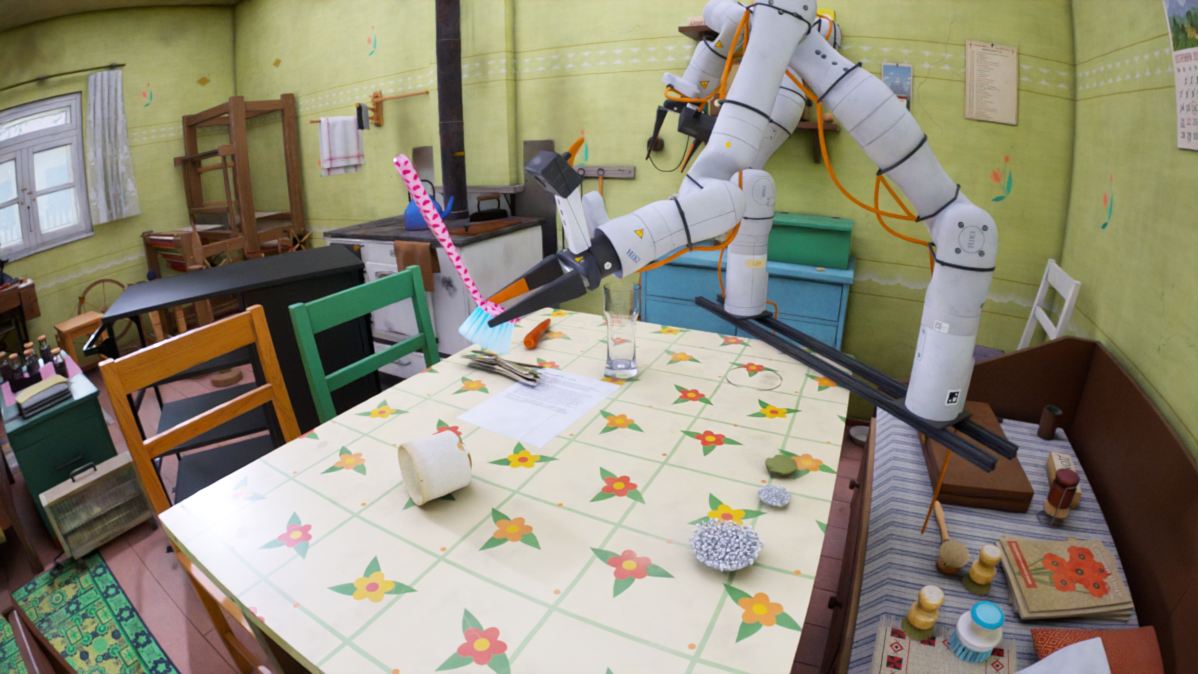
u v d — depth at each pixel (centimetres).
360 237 234.0
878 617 78.4
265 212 366.4
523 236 243.8
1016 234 169.6
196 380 274.2
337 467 71.7
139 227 315.8
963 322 69.2
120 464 144.0
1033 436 124.0
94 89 253.1
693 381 97.6
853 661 73.6
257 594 47.8
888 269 199.1
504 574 53.8
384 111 294.2
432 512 63.3
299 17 305.9
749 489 66.9
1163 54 69.7
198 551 52.5
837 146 193.9
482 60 245.1
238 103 288.3
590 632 46.5
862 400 220.0
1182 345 74.1
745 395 91.8
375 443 78.1
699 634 45.8
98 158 268.1
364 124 262.6
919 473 115.0
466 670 42.0
